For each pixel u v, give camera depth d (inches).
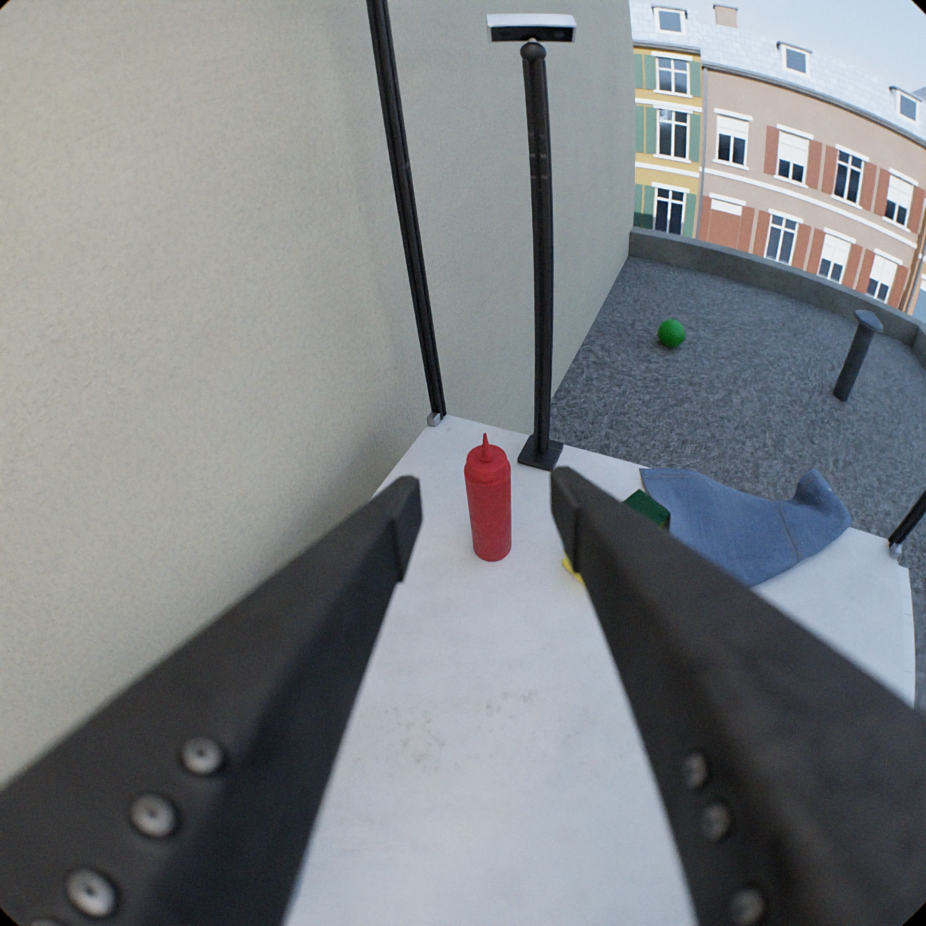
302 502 27.74
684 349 88.63
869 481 56.85
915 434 62.61
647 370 83.85
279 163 17.77
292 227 20.33
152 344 15.47
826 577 19.18
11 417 10.04
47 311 10.43
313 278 23.06
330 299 24.87
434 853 13.04
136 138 10.69
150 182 12.33
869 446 62.53
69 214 9.73
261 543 25.05
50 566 12.47
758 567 19.52
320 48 15.84
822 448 64.02
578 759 15.58
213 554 21.64
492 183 37.90
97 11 5.22
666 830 12.36
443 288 36.06
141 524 16.98
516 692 18.24
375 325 29.56
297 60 15.18
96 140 9.16
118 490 15.51
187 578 20.14
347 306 26.42
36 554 11.78
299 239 21.08
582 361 87.52
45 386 11.24
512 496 26.43
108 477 14.91
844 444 63.90
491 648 19.94
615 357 87.79
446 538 24.76
